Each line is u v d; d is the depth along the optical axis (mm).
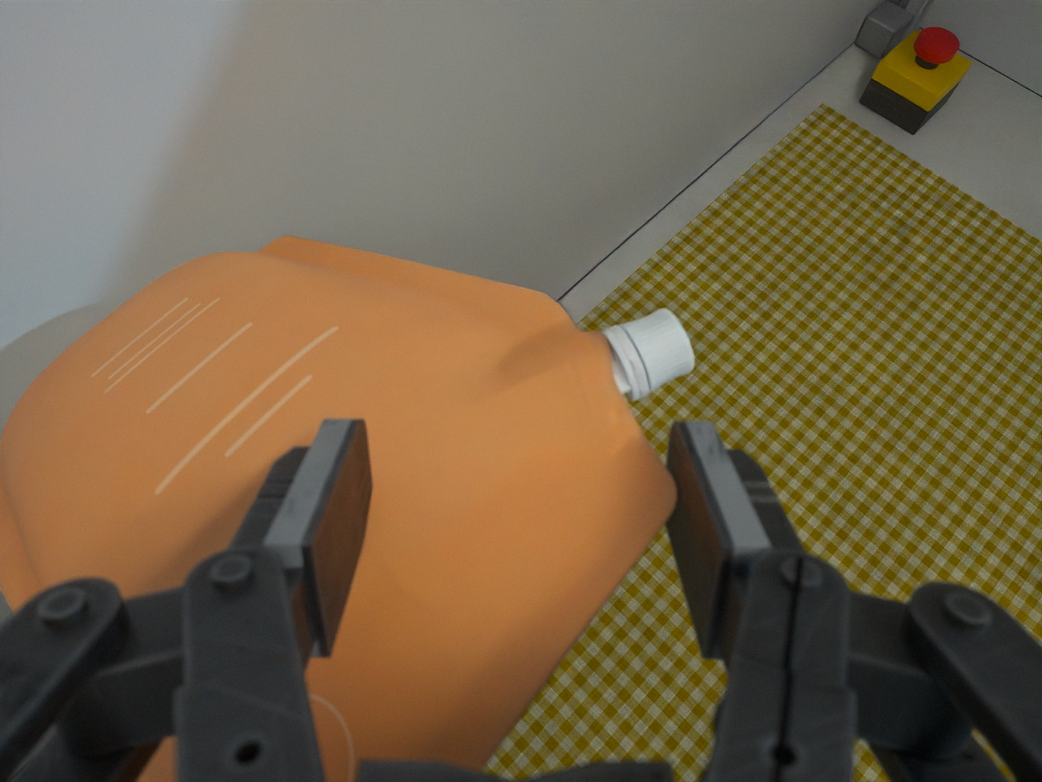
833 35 725
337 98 301
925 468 577
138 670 84
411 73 323
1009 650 80
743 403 603
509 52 364
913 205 692
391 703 111
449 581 122
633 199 622
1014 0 715
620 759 489
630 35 438
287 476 117
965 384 609
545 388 145
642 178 605
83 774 86
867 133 732
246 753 64
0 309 250
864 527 557
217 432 158
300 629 97
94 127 232
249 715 66
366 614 121
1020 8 716
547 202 506
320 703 114
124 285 283
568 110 444
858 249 670
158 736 89
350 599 123
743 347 626
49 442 181
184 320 196
